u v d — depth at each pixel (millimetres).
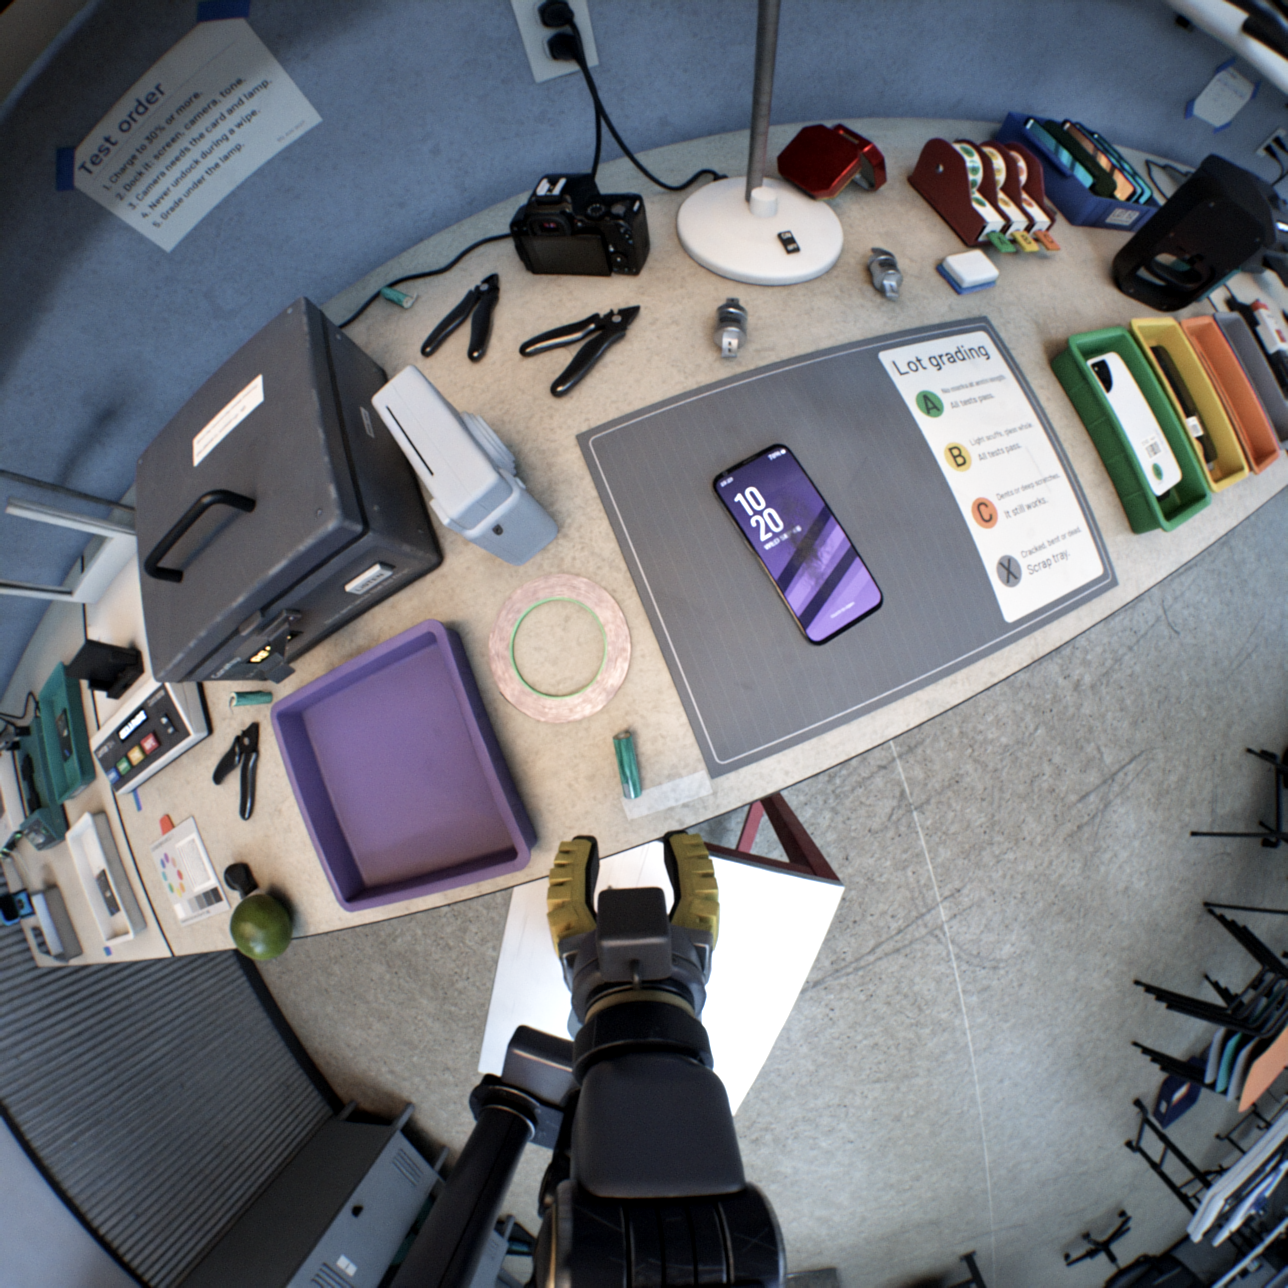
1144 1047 981
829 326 354
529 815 367
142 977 874
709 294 364
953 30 199
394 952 1318
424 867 371
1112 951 1098
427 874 366
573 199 288
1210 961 1019
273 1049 1221
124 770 374
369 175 290
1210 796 1069
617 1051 113
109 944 393
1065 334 331
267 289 349
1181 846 1080
